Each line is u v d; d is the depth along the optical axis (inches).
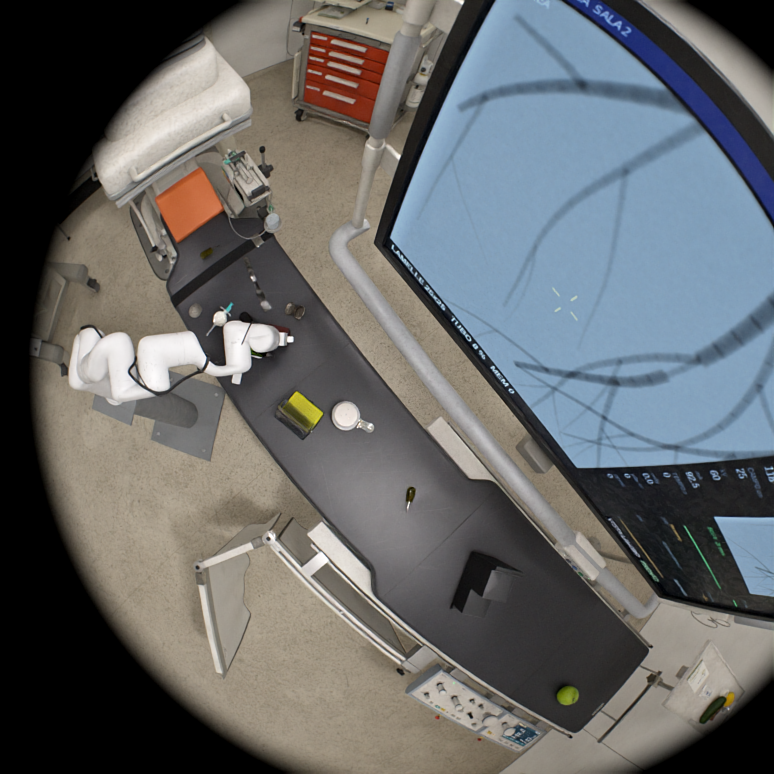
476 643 47.51
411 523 48.76
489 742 72.54
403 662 45.88
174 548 61.11
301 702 61.26
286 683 61.71
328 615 70.42
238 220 48.42
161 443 64.93
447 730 70.48
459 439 55.89
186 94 19.51
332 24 58.19
